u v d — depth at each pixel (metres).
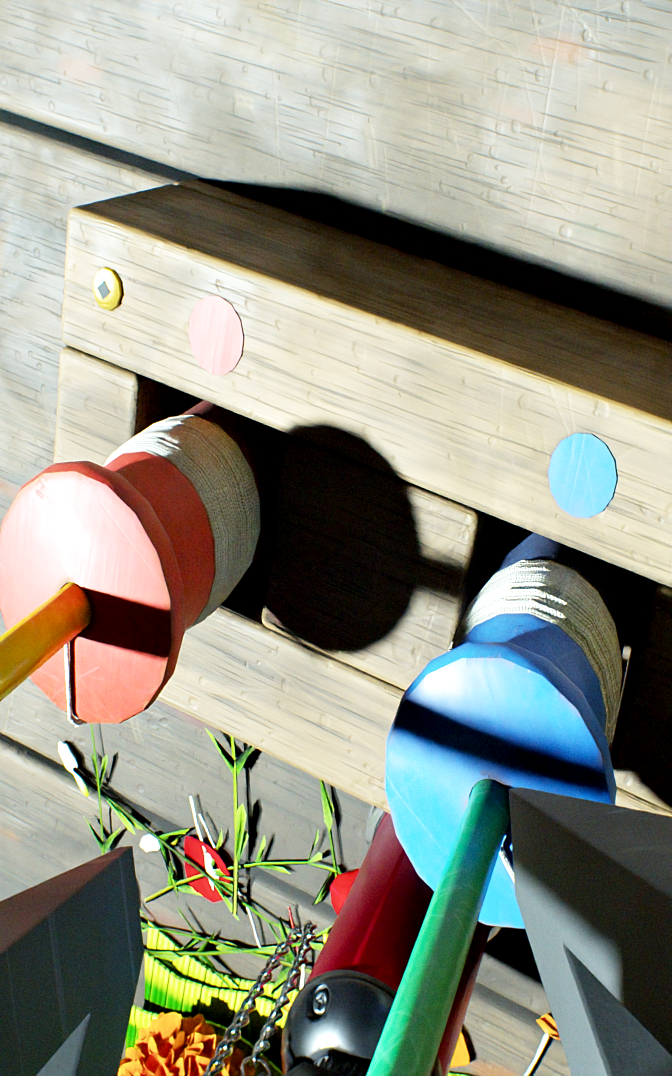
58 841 0.383
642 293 0.264
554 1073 0.332
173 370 0.246
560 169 0.264
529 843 0.114
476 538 0.231
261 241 0.256
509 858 0.186
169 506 0.217
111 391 0.253
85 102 0.306
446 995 0.144
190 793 0.356
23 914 0.098
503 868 0.187
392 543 0.237
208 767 0.351
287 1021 0.258
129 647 0.205
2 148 0.320
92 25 0.299
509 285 0.287
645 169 0.257
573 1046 0.104
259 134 0.290
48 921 0.097
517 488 0.223
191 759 0.353
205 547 0.223
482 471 0.225
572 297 0.271
